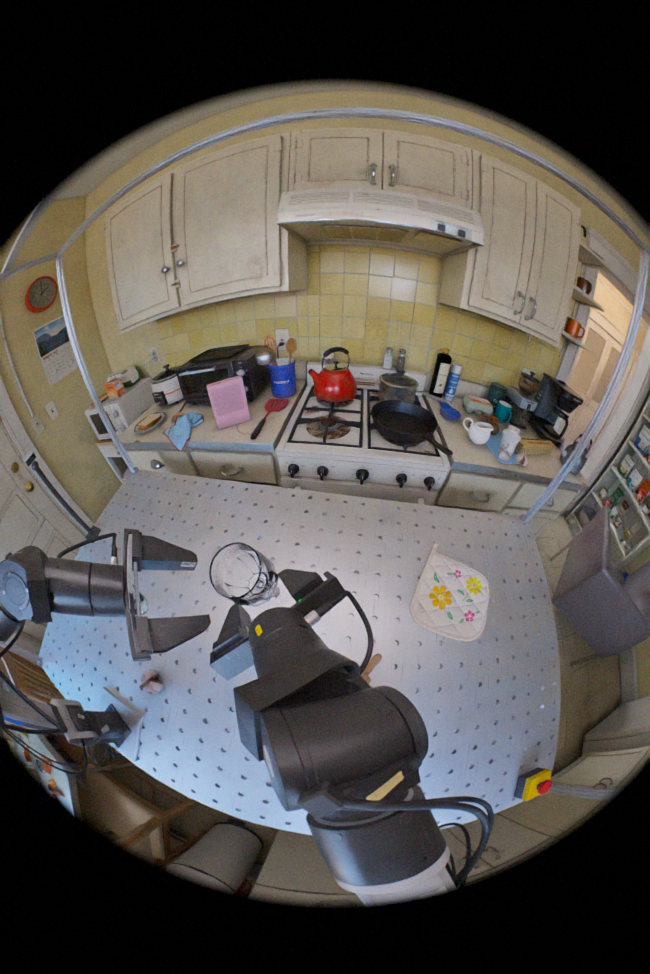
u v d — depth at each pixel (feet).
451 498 3.026
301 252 2.088
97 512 3.902
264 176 0.818
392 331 3.125
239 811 0.435
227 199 1.009
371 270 2.415
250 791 0.590
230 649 0.560
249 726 0.236
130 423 3.414
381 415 2.951
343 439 2.769
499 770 0.558
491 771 0.576
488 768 0.605
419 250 2.029
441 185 0.768
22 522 1.703
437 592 1.622
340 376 3.014
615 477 3.771
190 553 0.831
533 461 2.594
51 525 2.489
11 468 1.390
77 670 0.811
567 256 0.810
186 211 1.002
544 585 1.569
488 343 2.907
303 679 0.319
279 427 2.816
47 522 2.380
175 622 0.605
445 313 2.727
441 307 2.670
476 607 1.511
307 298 2.844
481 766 0.638
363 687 0.353
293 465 2.694
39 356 1.440
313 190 0.951
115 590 0.488
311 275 2.545
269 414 3.039
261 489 2.319
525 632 1.316
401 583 1.702
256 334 3.325
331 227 1.454
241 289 2.000
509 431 2.484
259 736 0.230
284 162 0.688
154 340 3.239
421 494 2.811
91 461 3.611
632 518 3.022
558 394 2.504
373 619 1.553
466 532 2.008
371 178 0.864
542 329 1.753
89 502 3.635
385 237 1.693
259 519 2.076
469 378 3.466
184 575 1.659
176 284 1.801
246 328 3.233
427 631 1.439
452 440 2.753
